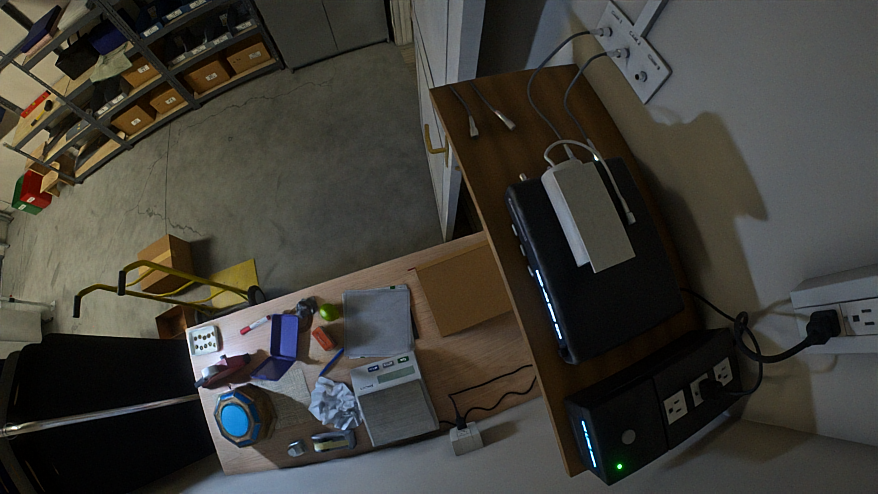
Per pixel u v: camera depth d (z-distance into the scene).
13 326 1.454
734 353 0.331
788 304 0.256
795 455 0.210
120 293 0.842
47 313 1.926
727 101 0.270
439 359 1.046
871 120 0.121
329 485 0.729
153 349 1.031
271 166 2.196
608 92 0.485
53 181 1.986
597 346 0.375
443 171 1.326
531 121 0.501
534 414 0.858
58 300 1.959
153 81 1.828
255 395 0.958
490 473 0.585
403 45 2.447
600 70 0.478
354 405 0.988
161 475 0.801
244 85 2.392
